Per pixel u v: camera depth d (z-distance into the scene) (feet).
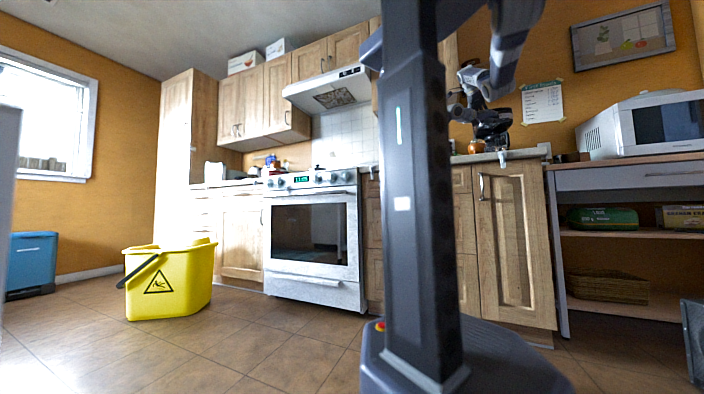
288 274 4.731
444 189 1.713
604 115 3.596
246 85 7.323
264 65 6.995
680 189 3.765
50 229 6.491
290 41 7.236
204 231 6.372
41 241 5.723
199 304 4.569
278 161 6.062
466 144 5.341
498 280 3.305
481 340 2.082
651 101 3.178
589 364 2.820
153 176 8.874
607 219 3.499
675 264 3.821
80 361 3.084
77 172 7.239
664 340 3.281
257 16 6.283
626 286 3.345
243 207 5.725
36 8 5.901
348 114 6.766
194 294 4.464
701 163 2.888
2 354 3.278
